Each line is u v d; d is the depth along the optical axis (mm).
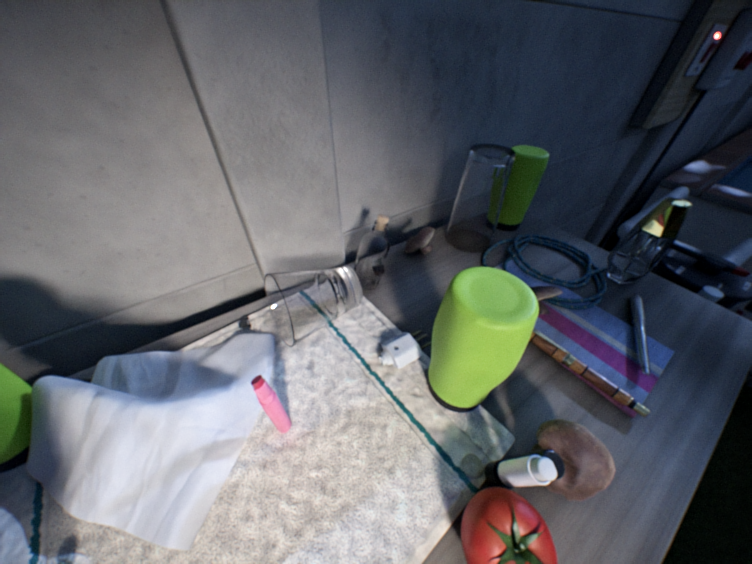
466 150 533
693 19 712
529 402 273
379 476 222
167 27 233
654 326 345
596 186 1068
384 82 367
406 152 454
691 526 878
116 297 329
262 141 285
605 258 450
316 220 377
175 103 263
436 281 404
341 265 454
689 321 352
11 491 209
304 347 312
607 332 334
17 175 231
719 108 1525
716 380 291
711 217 1218
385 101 383
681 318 356
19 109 212
